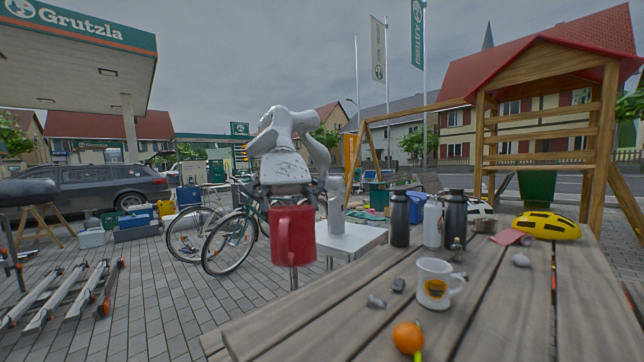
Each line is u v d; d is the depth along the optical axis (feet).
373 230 3.932
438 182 18.857
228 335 1.680
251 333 1.693
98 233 10.562
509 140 8.283
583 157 6.910
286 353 1.495
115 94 25.629
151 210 14.920
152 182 19.073
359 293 2.162
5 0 12.620
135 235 11.392
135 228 11.352
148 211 14.797
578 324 1.591
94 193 16.534
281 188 1.384
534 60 7.465
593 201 6.796
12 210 13.940
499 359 1.356
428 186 17.268
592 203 6.817
